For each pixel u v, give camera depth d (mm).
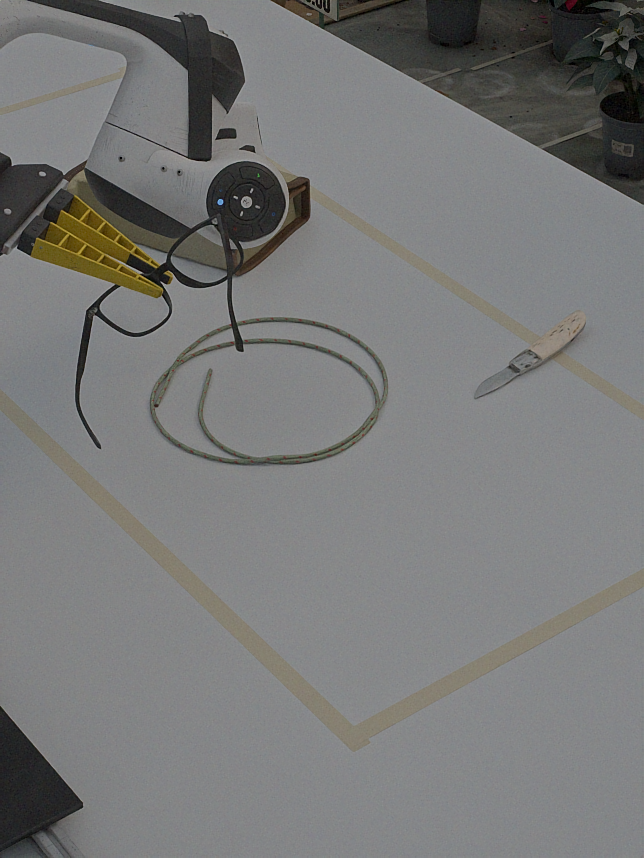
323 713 1484
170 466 1752
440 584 1611
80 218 1420
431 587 1608
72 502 1708
